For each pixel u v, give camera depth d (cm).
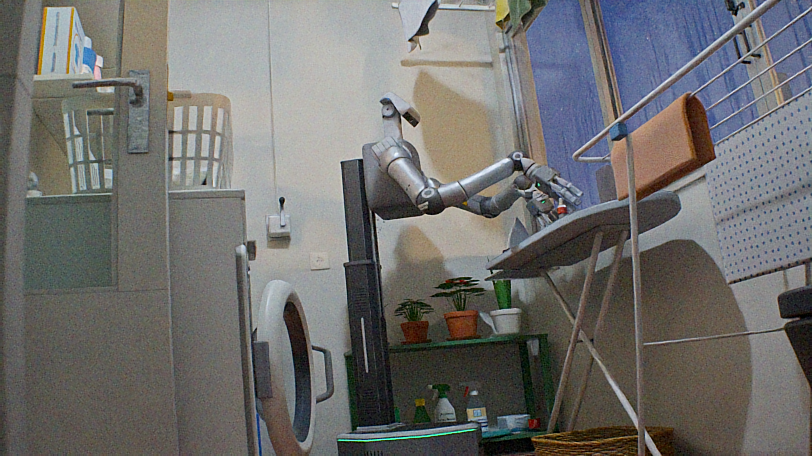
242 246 142.3
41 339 118.7
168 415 120.1
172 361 124.8
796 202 141.4
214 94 153.6
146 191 129.3
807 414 156.6
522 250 244.7
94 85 126.8
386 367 268.3
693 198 213.6
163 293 125.3
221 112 342.6
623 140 158.4
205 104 152.6
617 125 145.4
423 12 277.6
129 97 132.7
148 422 119.0
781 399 177.1
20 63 42.9
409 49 307.4
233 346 136.9
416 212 283.5
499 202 296.6
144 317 123.5
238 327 138.1
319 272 332.6
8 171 40.6
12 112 41.5
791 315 91.0
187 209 141.9
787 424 174.6
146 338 122.7
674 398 226.7
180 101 151.5
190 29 350.4
